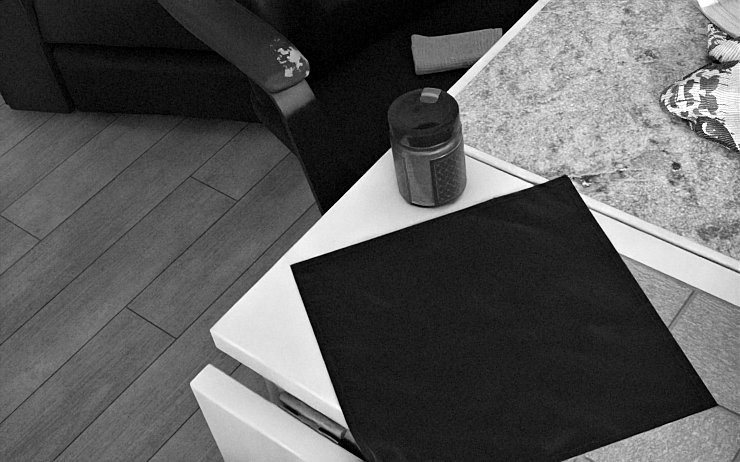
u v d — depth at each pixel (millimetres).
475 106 955
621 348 763
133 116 2154
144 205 1979
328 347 797
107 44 1953
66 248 1929
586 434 721
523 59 989
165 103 2038
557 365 760
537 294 804
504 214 862
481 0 1467
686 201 849
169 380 1705
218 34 1124
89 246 1926
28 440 1662
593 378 749
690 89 898
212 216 1938
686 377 740
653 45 980
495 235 849
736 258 805
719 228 827
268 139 2058
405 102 843
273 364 794
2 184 2066
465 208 873
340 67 1402
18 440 1664
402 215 878
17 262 1921
